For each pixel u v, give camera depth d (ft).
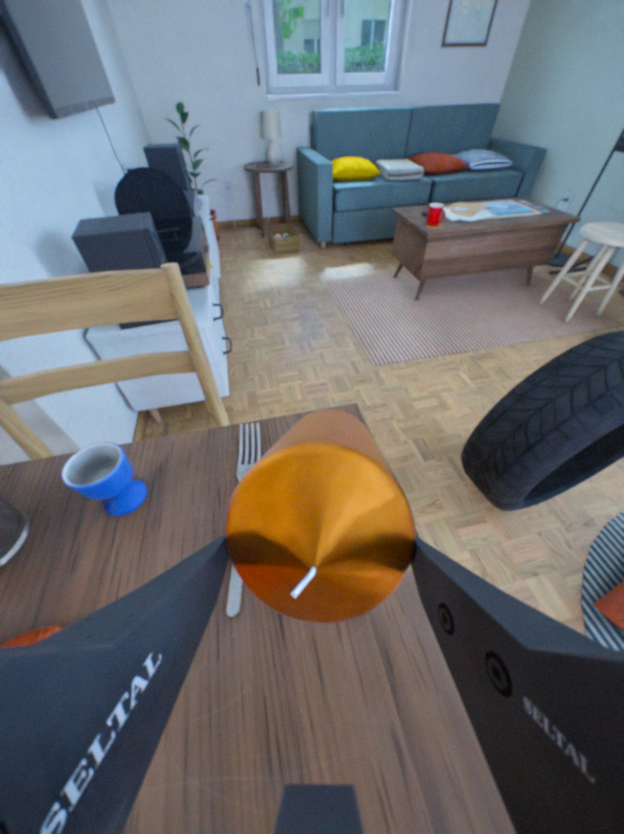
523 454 2.558
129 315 1.774
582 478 3.518
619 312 6.588
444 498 3.762
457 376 5.275
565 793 0.178
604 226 5.712
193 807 0.612
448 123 9.229
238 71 8.184
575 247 8.433
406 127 9.086
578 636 0.212
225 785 0.630
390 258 8.697
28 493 1.079
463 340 5.949
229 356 5.737
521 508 3.300
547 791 0.190
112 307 1.722
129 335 3.447
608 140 7.323
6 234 2.580
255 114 8.824
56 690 0.166
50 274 3.064
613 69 7.019
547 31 8.197
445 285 7.502
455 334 6.090
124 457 0.935
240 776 0.638
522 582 3.135
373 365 5.503
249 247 9.394
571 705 0.172
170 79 8.024
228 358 5.696
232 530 0.363
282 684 0.732
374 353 5.709
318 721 0.689
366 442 0.450
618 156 7.193
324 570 0.309
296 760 0.651
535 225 6.145
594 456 3.624
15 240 2.671
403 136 9.218
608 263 7.534
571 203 8.339
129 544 0.956
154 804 0.615
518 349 5.765
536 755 0.197
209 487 1.085
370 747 0.662
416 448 4.271
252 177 9.815
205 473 1.124
